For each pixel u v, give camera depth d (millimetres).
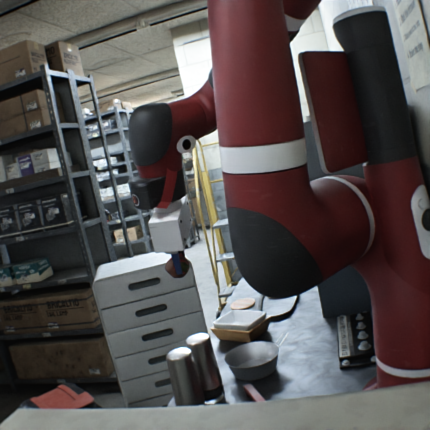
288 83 506
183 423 403
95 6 3222
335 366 850
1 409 2803
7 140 2778
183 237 835
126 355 2285
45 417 458
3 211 2870
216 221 4185
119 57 4880
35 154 2758
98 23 3612
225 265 4425
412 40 851
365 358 841
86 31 3736
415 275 603
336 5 2258
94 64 4925
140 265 2357
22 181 2796
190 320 2330
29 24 3222
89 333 2815
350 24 591
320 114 569
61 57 2958
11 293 3247
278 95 501
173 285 2307
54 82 2971
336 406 375
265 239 530
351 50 600
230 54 501
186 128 824
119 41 4276
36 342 3006
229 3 491
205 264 5884
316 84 568
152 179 813
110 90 6371
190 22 4178
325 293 1091
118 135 5867
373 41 584
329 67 587
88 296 2824
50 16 3185
